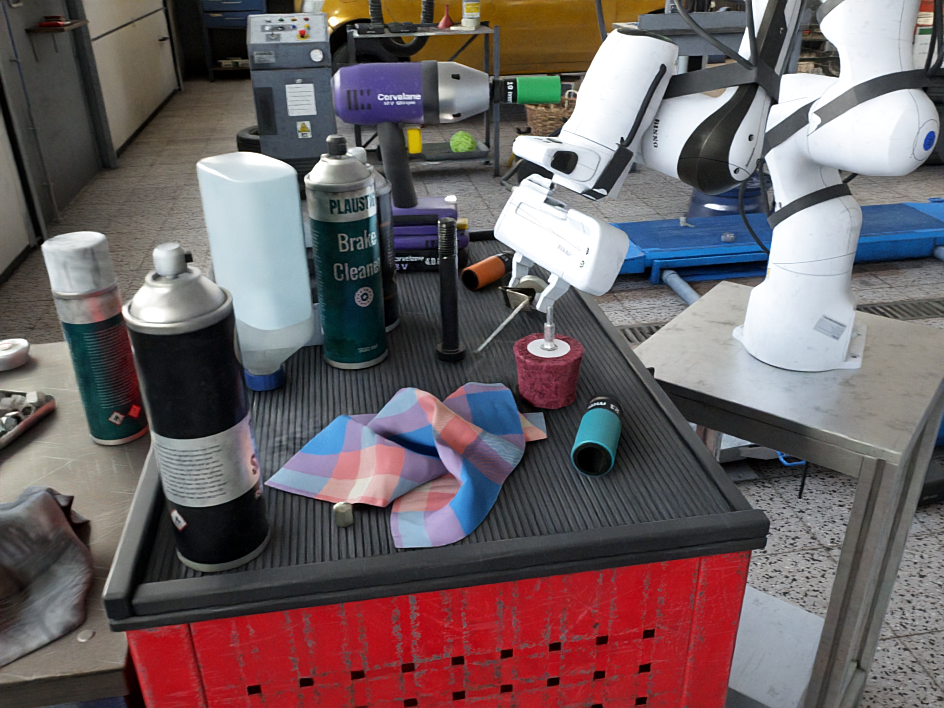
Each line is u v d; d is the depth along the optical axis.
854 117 0.998
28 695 0.679
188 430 0.529
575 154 0.873
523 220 0.976
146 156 5.939
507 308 0.988
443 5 6.267
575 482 0.673
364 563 0.570
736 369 1.176
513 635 0.623
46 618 0.718
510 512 0.640
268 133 4.638
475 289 1.026
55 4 4.989
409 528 0.620
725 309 1.363
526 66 6.608
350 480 0.668
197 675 0.589
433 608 0.597
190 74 9.419
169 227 4.462
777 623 1.513
